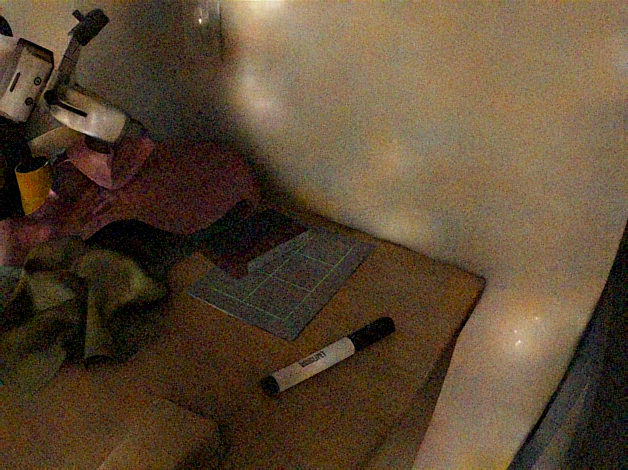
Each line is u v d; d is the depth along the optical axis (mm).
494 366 592
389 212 593
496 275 536
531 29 382
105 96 850
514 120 442
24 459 326
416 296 504
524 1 371
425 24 452
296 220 624
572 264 464
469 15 417
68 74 489
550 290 496
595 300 459
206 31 623
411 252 570
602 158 393
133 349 442
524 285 517
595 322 414
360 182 599
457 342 615
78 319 462
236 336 461
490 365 596
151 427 323
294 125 620
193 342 454
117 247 544
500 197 491
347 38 516
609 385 272
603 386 272
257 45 594
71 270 495
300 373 404
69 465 329
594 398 266
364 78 528
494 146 470
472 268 553
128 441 311
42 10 869
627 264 389
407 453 627
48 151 850
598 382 277
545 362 537
